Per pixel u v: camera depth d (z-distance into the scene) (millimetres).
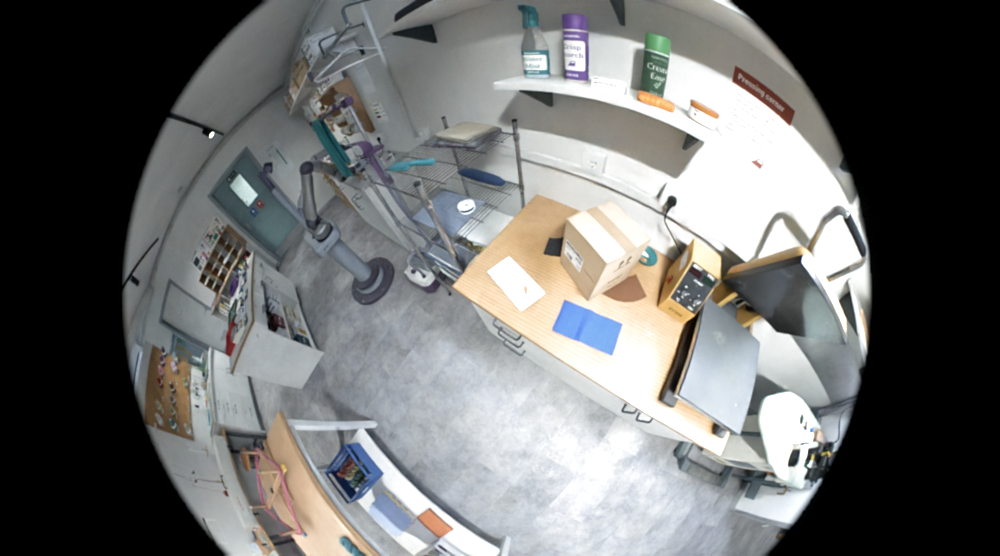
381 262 2010
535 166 876
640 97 259
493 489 1056
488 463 1150
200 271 1090
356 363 1607
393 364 1560
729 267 519
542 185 951
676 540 460
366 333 1725
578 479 1004
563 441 1150
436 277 1491
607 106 452
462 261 1146
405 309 1768
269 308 1481
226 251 1569
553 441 1161
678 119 230
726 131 230
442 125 947
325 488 485
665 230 674
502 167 1005
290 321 1657
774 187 191
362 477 968
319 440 1291
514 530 875
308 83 765
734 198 350
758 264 258
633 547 581
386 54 565
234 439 799
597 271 573
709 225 498
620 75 332
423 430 1302
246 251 1927
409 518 808
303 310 2020
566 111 557
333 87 764
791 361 324
